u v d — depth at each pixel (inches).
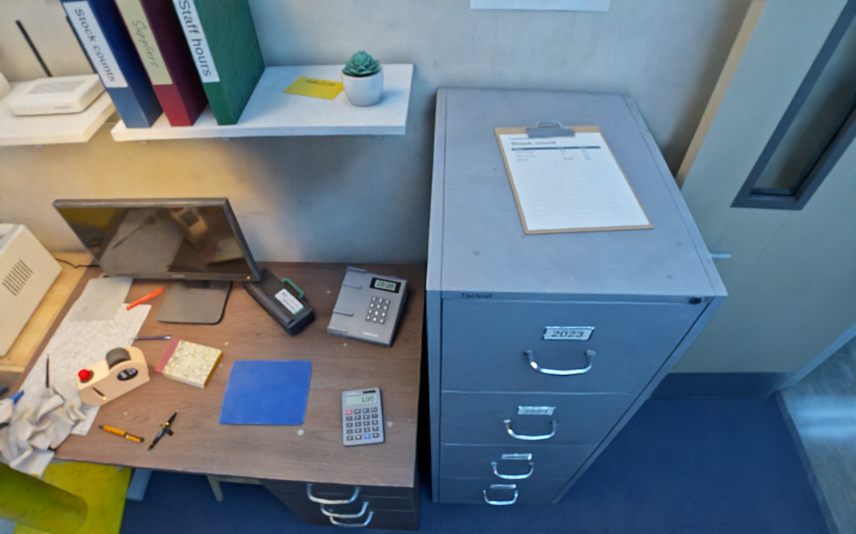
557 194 32.45
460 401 38.89
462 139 37.17
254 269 50.43
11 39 39.24
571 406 39.16
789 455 69.48
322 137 47.82
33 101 36.59
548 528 64.25
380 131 34.87
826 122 42.96
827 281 51.06
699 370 68.39
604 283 27.42
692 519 64.08
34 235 60.89
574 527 64.20
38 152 49.62
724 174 40.16
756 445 70.87
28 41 37.30
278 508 66.37
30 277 55.28
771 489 66.19
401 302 53.09
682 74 40.51
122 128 35.45
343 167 50.79
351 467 42.94
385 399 47.52
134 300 56.03
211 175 52.03
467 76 42.09
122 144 48.74
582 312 28.47
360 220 56.94
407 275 58.25
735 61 32.58
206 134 35.32
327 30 39.07
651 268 28.14
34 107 36.79
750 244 46.94
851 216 43.02
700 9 35.92
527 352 32.03
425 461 71.13
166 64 31.05
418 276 58.12
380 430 44.80
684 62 39.61
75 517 62.13
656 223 30.76
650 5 36.05
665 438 72.41
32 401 46.68
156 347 51.55
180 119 34.61
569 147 36.18
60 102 36.47
